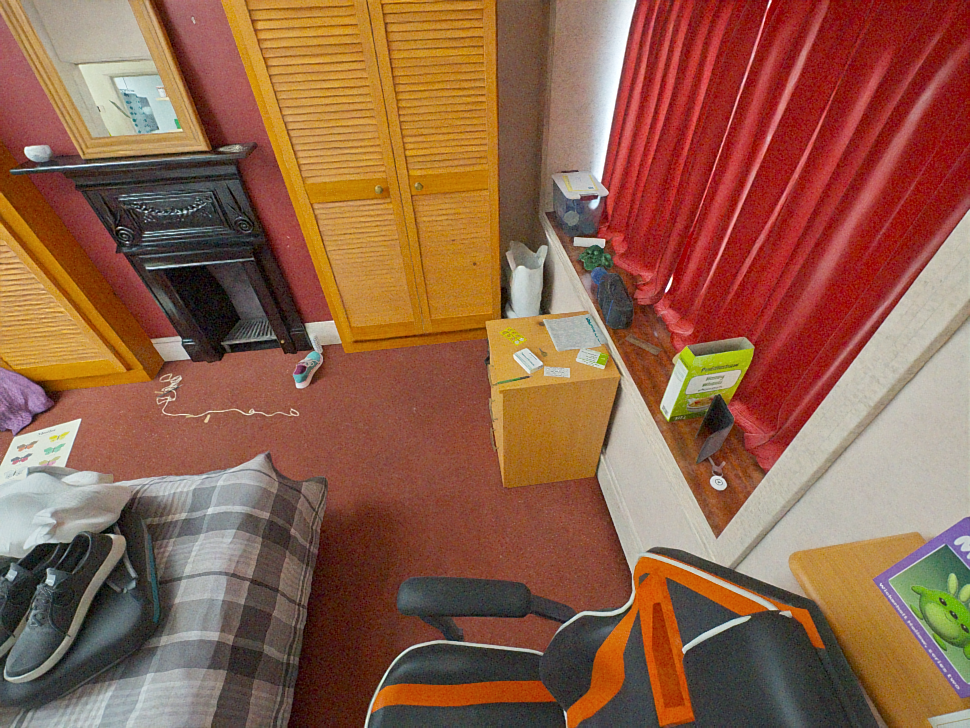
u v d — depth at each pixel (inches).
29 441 85.58
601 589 62.46
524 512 71.55
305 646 58.27
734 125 48.73
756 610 18.54
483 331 103.29
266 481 54.49
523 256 99.33
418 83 66.71
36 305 80.99
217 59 65.72
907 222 33.97
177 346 99.69
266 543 50.55
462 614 36.85
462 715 38.27
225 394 93.63
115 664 39.24
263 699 43.62
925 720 16.43
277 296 93.42
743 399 51.96
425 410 88.59
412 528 70.08
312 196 75.68
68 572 37.79
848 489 26.32
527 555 66.36
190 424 87.67
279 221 83.78
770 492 32.22
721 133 51.68
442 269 89.53
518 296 94.32
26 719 36.77
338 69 63.87
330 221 79.48
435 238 84.49
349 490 75.52
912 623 18.41
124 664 39.56
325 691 54.56
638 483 59.37
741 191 49.83
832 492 27.52
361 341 100.57
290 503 56.16
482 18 62.33
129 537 44.67
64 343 87.43
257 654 44.42
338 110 67.45
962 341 19.54
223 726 38.64
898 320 21.92
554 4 71.62
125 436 85.86
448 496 74.11
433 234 83.78
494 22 62.32
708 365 45.51
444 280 91.12
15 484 42.45
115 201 76.24
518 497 73.59
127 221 78.81
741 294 52.29
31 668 35.17
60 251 77.58
